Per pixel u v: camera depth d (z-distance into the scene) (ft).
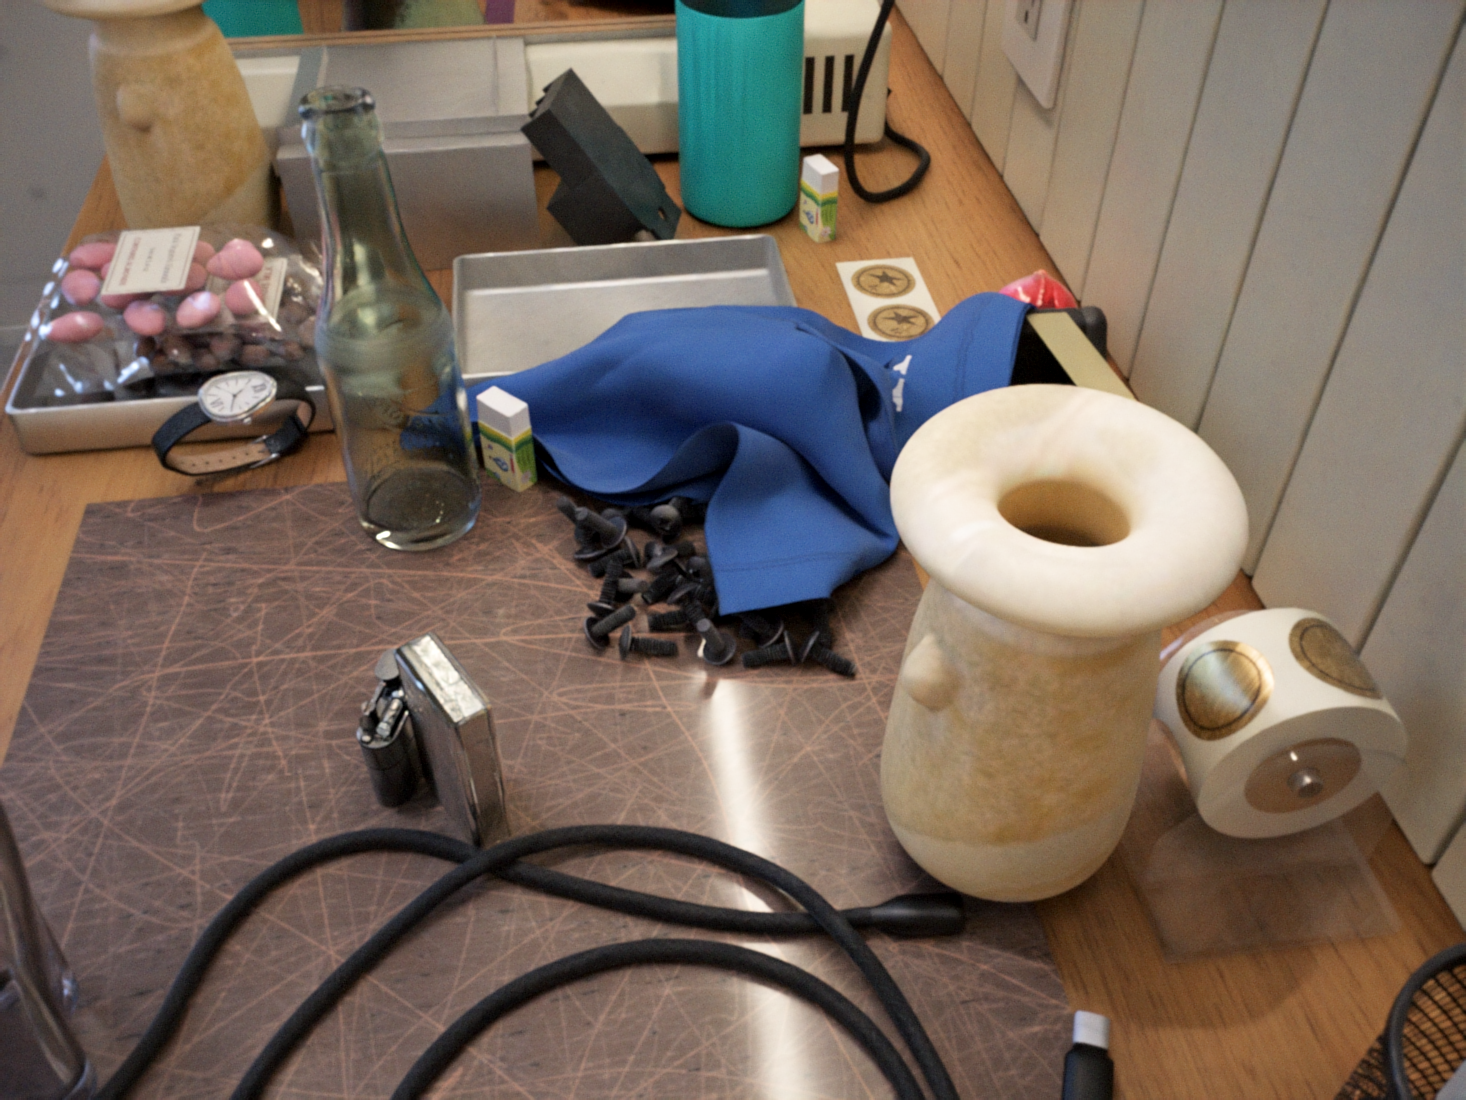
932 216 2.570
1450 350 1.361
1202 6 1.802
